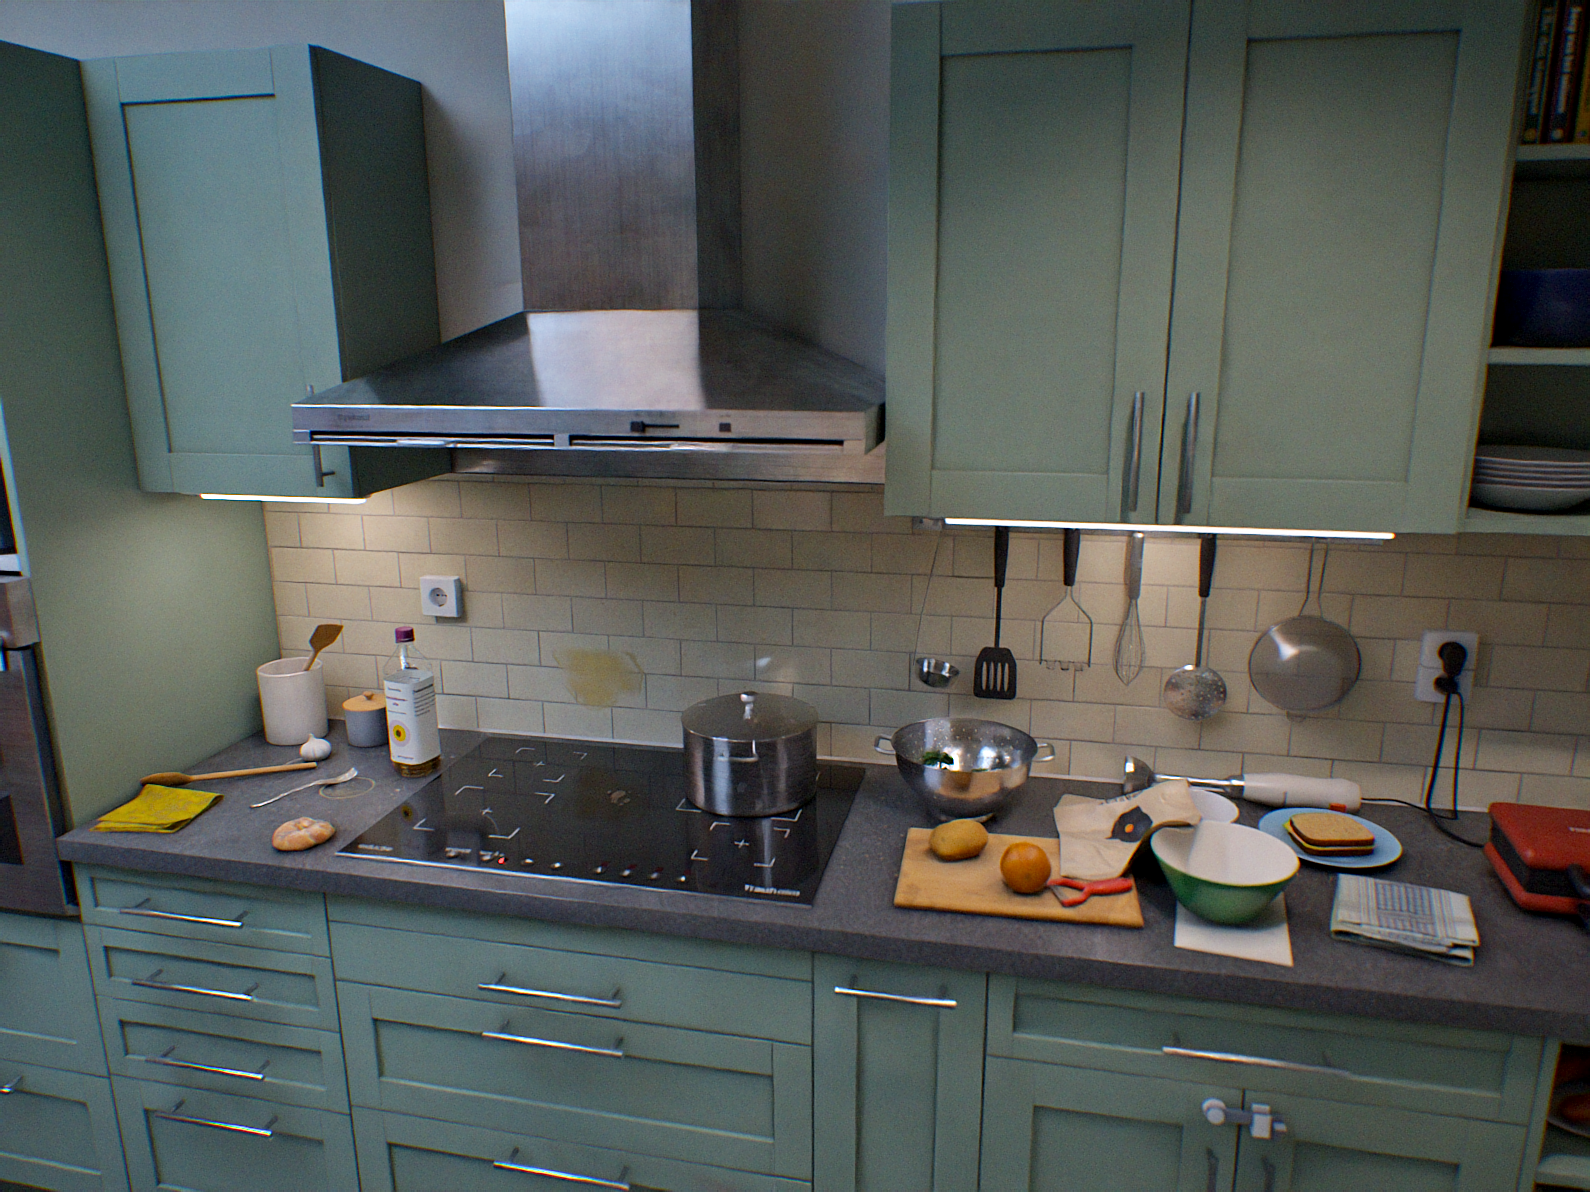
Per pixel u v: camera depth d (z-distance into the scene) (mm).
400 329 2032
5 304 1736
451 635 2313
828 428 1560
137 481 2009
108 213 1896
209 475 1975
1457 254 1468
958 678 2093
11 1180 2136
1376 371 1530
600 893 1688
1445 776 1940
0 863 1910
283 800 2017
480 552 2252
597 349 1731
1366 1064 1487
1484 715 1902
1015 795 2018
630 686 2249
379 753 2231
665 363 1681
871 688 2136
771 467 2081
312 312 1855
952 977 1584
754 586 2140
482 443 1683
